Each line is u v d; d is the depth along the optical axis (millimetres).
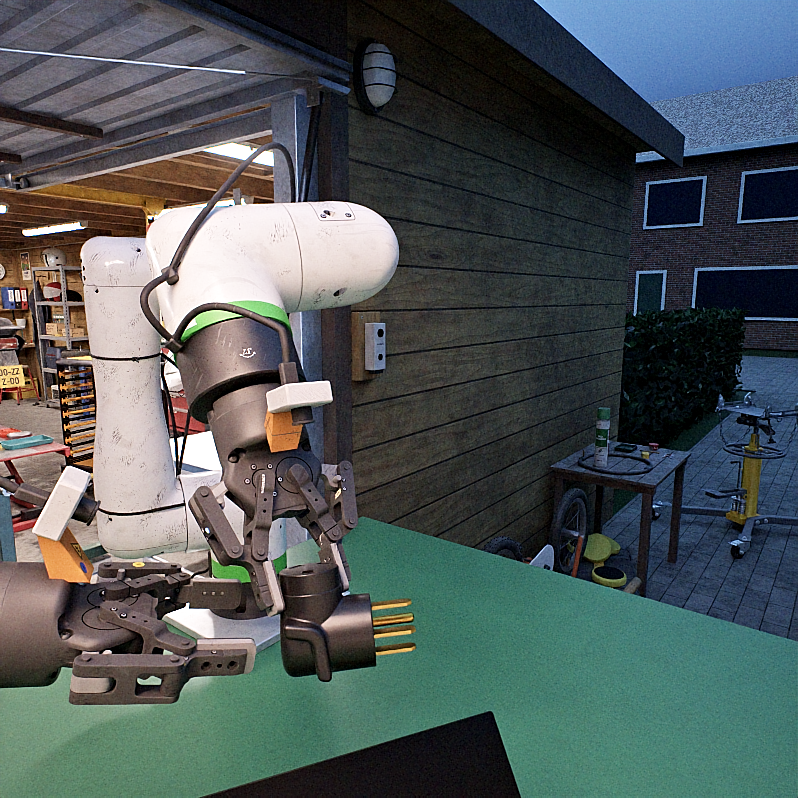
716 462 5355
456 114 2072
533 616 1100
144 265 876
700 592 2998
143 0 1048
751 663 960
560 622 1080
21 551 3463
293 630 420
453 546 1408
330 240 556
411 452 2072
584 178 3030
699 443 6048
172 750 774
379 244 578
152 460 950
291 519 1806
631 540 3636
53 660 360
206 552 3454
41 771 740
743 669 945
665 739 795
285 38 1259
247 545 448
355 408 1812
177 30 1250
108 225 6468
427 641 1020
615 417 3848
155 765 749
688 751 774
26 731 807
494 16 1753
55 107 1764
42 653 356
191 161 3223
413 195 1928
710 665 955
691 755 767
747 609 2836
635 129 2843
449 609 1124
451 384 2232
